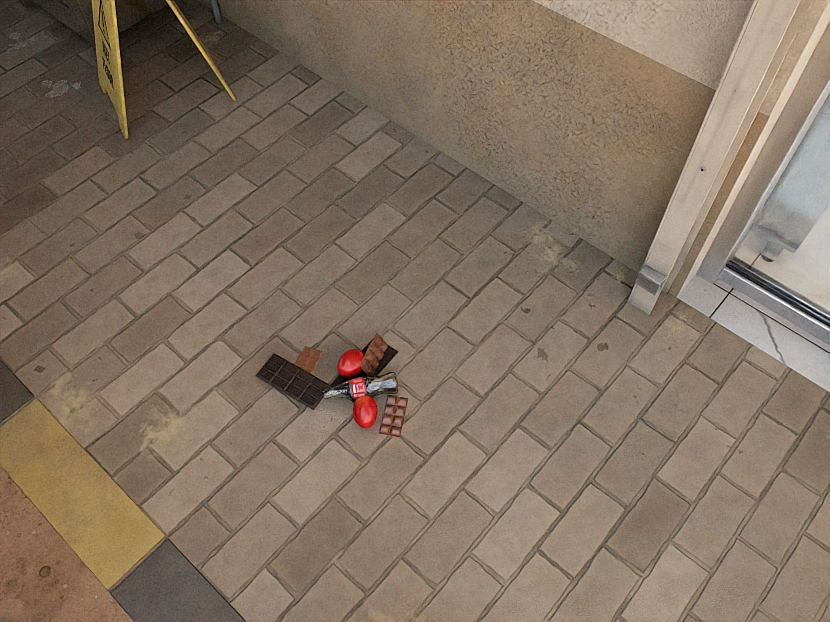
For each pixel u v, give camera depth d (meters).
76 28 2.311
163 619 1.473
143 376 1.777
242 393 1.749
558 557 1.532
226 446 1.676
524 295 1.890
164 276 1.939
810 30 1.225
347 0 2.013
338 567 1.527
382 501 1.602
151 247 1.992
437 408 1.721
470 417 1.707
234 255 1.973
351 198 2.078
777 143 1.510
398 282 1.918
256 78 2.360
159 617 1.475
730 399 1.723
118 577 1.519
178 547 1.554
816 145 1.596
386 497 1.607
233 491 1.619
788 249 1.826
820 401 1.717
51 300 1.902
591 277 1.918
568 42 1.587
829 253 1.950
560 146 1.813
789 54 1.275
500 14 1.668
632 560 1.527
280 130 2.230
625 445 1.664
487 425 1.696
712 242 1.808
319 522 1.579
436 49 1.894
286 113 2.270
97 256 1.978
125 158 2.175
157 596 1.497
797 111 1.436
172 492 1.619
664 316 1.850
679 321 1.841
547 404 1.722
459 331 1.834
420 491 1.613
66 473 1.643
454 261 1.952
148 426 1.706
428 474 1.634
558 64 1.647
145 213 2.058
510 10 1.640
